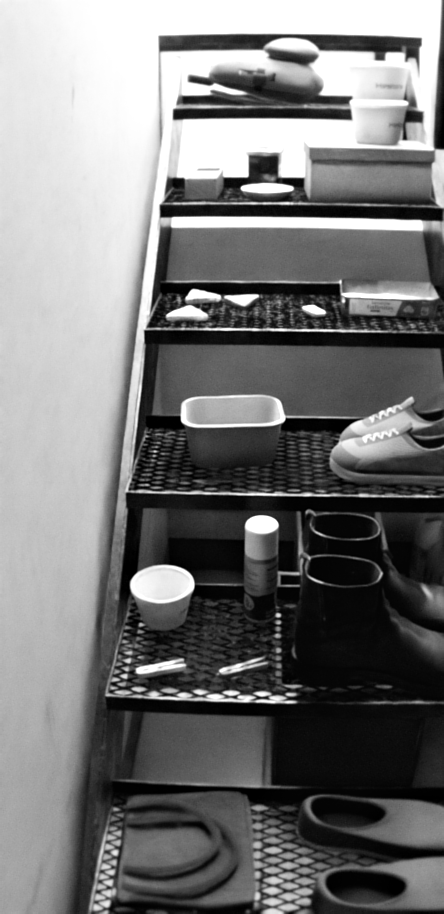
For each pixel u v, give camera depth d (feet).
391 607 3.644
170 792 3.772
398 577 3.904
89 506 4.042
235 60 5.704
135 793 3.793
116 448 4.772
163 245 5.493
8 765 2.674
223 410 4.569
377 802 3.498
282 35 6.211
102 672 3.806
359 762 5.077
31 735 2.971
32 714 2.993
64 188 3.376
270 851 4.735
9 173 2.626
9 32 2.514
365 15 8.065
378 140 5.176
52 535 3.322
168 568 4.158
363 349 6.540
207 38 6.257
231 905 3.101
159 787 3.760
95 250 4.055
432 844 3.300
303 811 3.437
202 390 6.789
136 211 5.298
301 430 4.802
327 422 4.774
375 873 3.163
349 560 3.580
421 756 5.422
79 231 3.688
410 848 3.304
